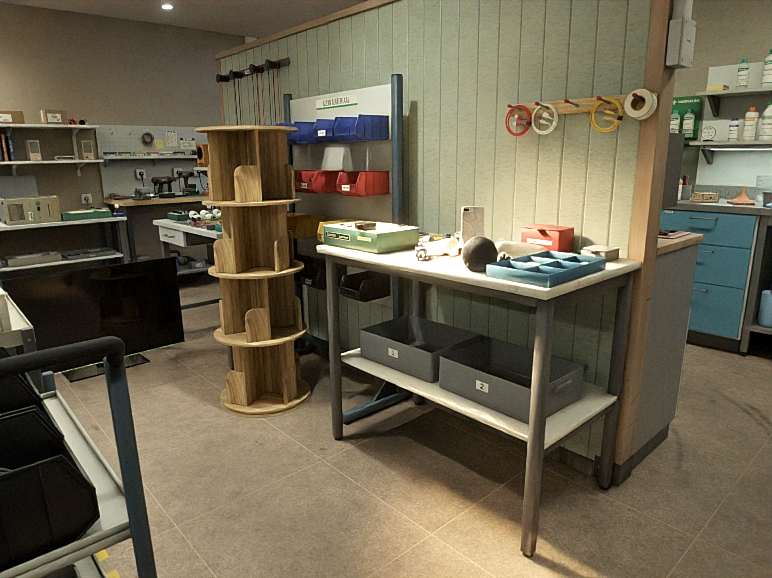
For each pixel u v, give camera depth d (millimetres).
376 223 2120
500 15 1958
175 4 4333
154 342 3272
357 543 1665
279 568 1563
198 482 1989
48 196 4278
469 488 1939
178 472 2054
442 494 1906
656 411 2089
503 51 1976
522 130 1975
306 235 2744
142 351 3227
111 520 873
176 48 5077
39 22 4307
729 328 3171
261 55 3207
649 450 2132
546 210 1959
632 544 1639
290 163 2974
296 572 1547
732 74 3459
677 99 3730
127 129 4894
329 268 2095
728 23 3425
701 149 3502
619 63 1672
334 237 2039
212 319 4045
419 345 2321
